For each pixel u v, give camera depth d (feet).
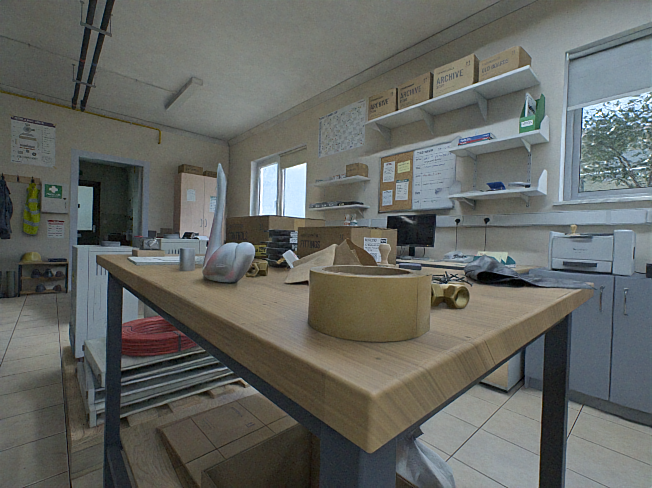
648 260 6.068
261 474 2.298
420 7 8.226
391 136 10.723
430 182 9.552
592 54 6.914
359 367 0.577
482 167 8.438
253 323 0.851
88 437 3.657
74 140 15.158
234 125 17.336
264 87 12.858
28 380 5.918
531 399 5.788
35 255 13.787
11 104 13.658
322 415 0.557
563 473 2.091
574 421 5.103
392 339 0.727
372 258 1.963
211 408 3.955
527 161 7.604
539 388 6.159
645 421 5.060
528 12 7.672
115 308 3.335
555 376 2.094
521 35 7.779
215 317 0.925
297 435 2.529
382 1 8.062
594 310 5.444
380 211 10.964
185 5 8.417
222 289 1.386
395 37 9.463
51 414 4.840
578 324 5.606
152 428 3.546
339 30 9.226
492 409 5.392
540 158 7.437
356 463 0.624
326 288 0.767
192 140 18.964
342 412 0.519
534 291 1.624
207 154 19.616
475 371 0.745
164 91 13.495
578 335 5.604
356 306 0.725
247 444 3.217
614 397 5.235
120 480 2.859
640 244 6.154
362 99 11.747
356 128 11.956
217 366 5.143
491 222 8.068
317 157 13.705
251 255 1.475
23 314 10.566
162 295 1.362
